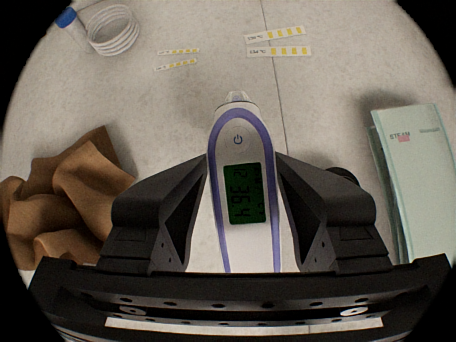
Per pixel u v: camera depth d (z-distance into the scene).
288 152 0.237
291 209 0.113
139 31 0.285
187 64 0.267
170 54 0.272
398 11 0.264
